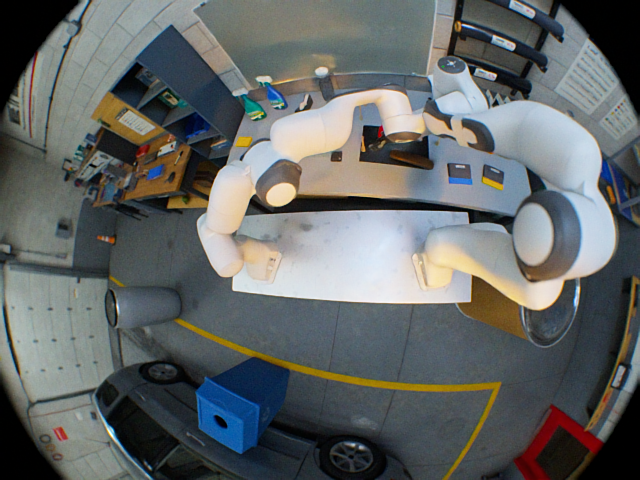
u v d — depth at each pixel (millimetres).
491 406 1131
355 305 1663
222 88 927
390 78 818
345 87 957
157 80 624
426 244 458
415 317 1520
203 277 2117
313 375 1662
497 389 1156
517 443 820
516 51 261
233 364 1883
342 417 1527
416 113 444
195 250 2204
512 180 667
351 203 1562
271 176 385
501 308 775
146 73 540
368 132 887
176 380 1754
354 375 1573
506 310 728
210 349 1983
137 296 1564
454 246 383
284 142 372
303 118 359
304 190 928
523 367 1103
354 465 1082
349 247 846
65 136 822
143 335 2391
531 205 130
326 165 918
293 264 899
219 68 793
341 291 830
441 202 773
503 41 259
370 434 1424
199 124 1093
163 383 1589
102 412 730
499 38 258
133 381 1325
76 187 1975
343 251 850
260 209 1455
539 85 368
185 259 2237
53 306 1464
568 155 84
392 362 1510
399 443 1325
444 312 1458
